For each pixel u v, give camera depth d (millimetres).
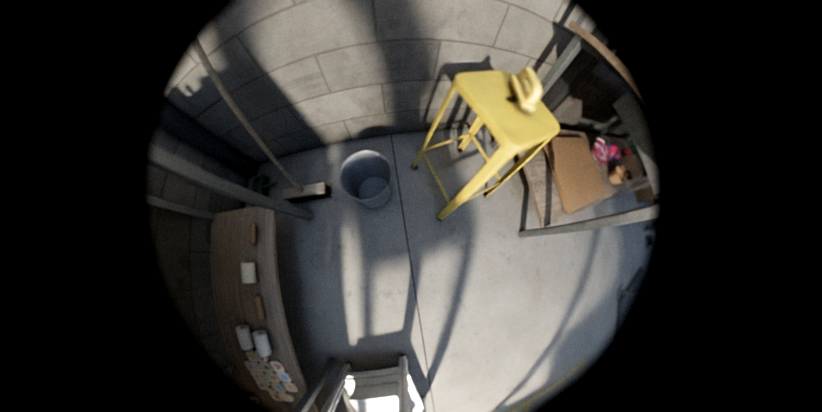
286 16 258
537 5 236
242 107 516
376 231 867
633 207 872
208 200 583
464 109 880
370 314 728
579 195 665
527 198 921
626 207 877
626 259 694
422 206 909
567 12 204
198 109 374
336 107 734
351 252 831
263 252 537
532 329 649
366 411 343
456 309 733
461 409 470
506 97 331
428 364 624
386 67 567
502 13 314
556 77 405
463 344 660
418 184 947
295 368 376
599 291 654
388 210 902
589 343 498
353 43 434
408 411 268
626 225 811
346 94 669
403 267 810
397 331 698
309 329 678
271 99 554
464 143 933
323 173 970
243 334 359
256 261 522
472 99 329
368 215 893
